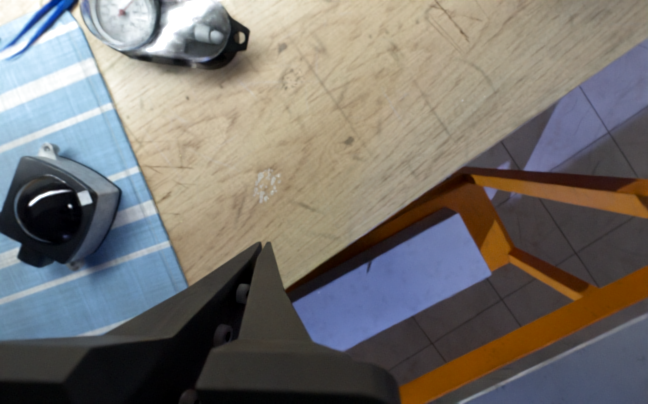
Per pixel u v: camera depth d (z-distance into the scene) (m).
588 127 1.077
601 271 1.137
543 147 1.092
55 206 0.247
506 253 0.925
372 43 0.265
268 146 0.281
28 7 0.275
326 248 0.290
